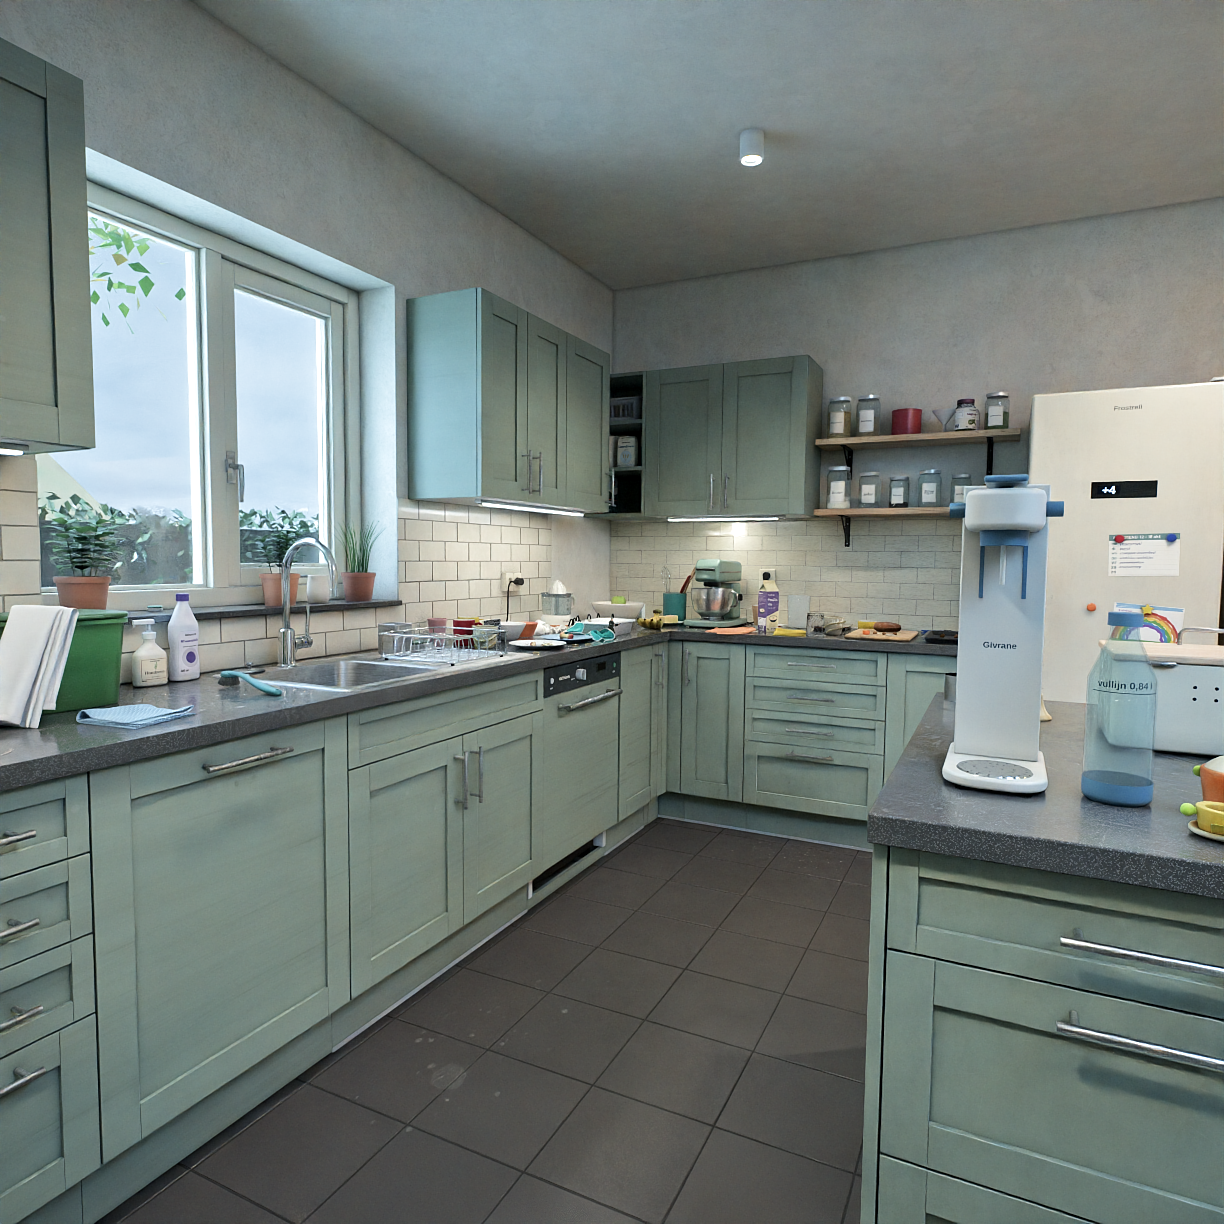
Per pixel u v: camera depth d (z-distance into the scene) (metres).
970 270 3.600
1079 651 2.921
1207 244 3.216
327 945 1.883
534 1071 1.933
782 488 3.707
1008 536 1.133
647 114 2.637
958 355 3.641
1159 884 0.907
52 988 1.342
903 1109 1.068
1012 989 1.001
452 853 2.300
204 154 2.172
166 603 2.299
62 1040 1.352
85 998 1.384
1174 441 2.759
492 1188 1.574
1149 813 1.058
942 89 2.481
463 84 2.480
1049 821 1.021
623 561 4.438
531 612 3.739
